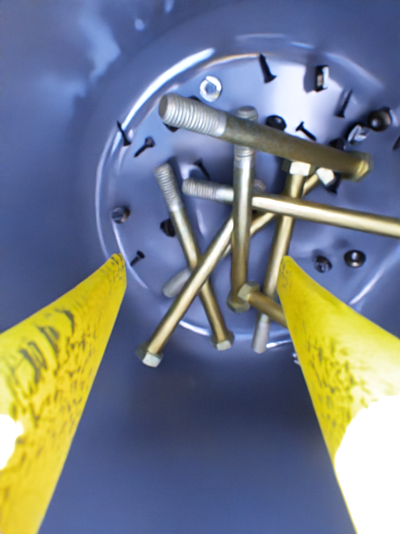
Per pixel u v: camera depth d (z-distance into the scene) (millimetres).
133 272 276
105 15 152
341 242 259
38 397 58
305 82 218
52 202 212
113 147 236
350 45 204
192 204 252
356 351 66
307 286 91
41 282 208
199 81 220
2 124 151
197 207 253
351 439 60
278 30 204
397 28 184
